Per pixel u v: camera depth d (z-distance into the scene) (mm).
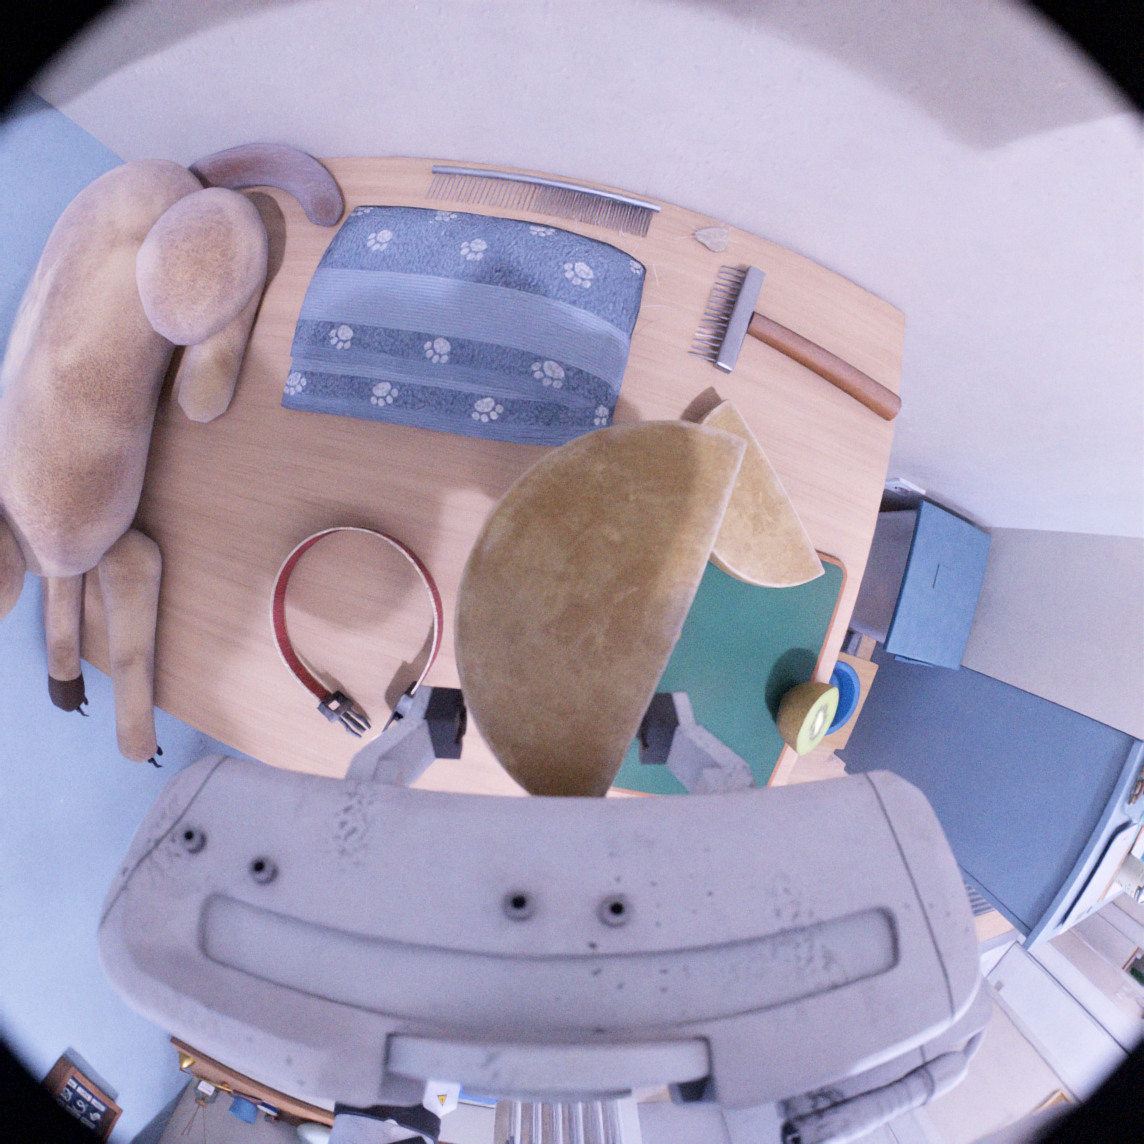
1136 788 308
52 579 257
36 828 270
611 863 83
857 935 65
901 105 120
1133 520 356
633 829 91
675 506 144
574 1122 677
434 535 319
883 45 87
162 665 322
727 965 64
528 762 129
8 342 179
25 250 146
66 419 176
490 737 130
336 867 76
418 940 66
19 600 276
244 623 321
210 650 322
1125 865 334
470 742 338
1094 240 107
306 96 193
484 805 95
